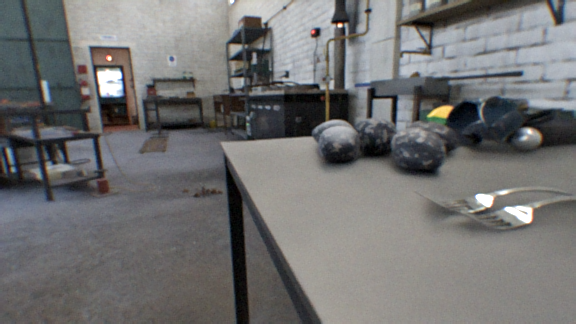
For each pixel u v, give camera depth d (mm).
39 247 1657
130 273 1389
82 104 7167
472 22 1694
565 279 168
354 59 2794
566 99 1327
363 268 184
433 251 201
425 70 2037
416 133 407
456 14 1733
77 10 6791
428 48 1983
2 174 2859
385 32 2292
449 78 1583
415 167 391
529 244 208
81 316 1119
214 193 2483
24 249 1638
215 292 1239
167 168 3469
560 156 480
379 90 2003
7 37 6321
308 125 2687
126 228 1876
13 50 6429
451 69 1845
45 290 1278
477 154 510
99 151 2677
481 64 1665
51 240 1737
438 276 174
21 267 1461
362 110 2754
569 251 197
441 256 195
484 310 146
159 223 1940
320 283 170
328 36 3206
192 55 7866
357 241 218
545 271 176
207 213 2089
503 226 231
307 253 203
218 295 1220
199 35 7834
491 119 501
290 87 2963
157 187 2732
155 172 3293
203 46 7918
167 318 1099
